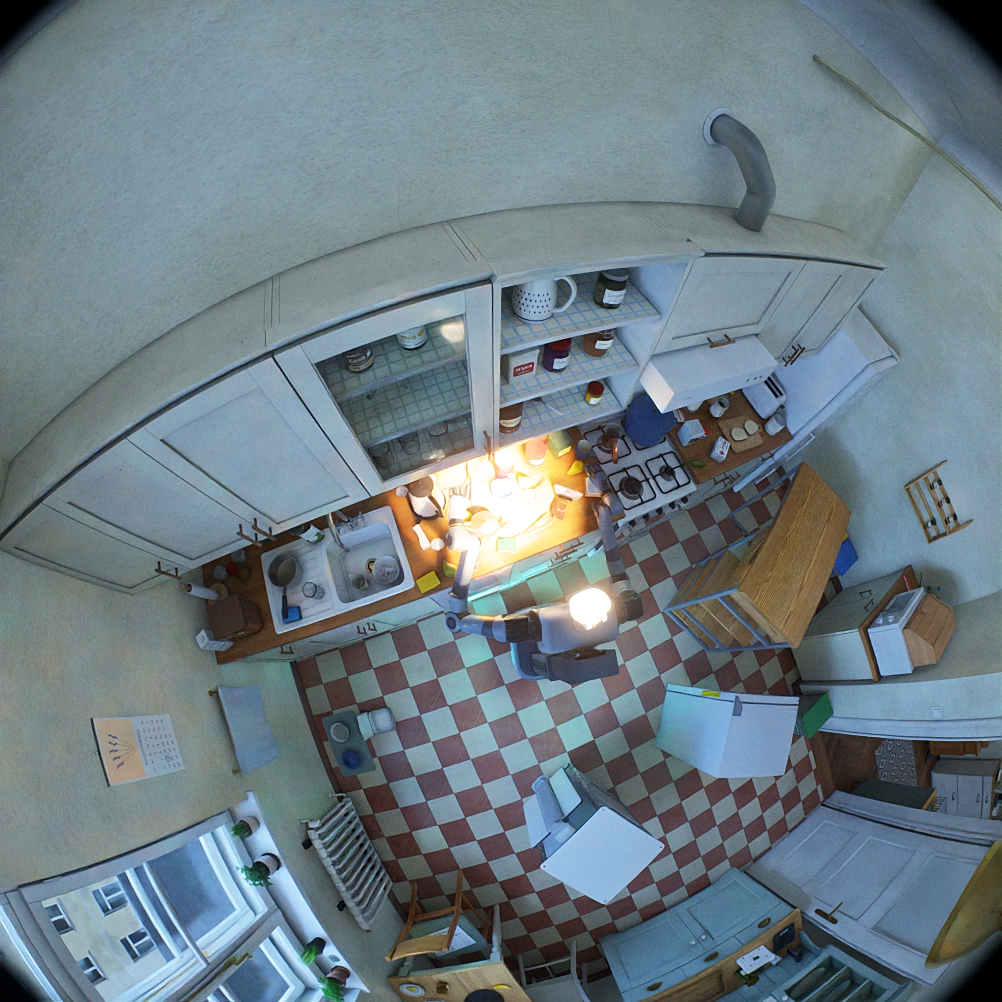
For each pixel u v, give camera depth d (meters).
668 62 0.421
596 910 1.644
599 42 0.381
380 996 0.794
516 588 2.580
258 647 1.568
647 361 1.126
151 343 0.663
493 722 2.246
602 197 0.824
